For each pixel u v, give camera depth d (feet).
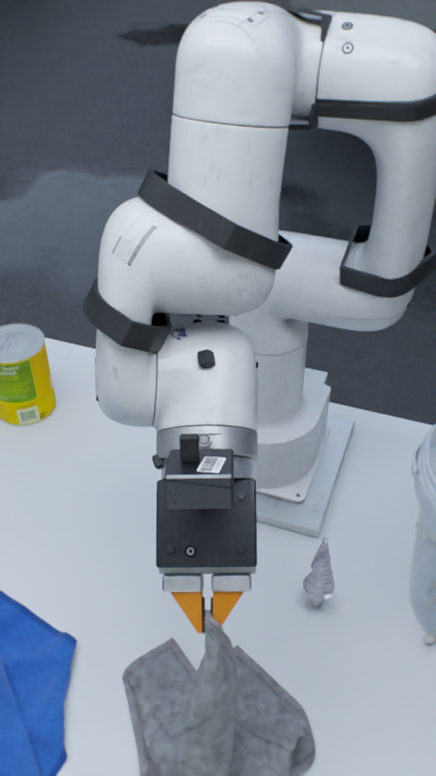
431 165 1.829
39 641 2.296
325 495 2.699
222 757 1.784
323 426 2.809
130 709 2.124
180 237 1.637
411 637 2.313
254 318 2.323
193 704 1.751
